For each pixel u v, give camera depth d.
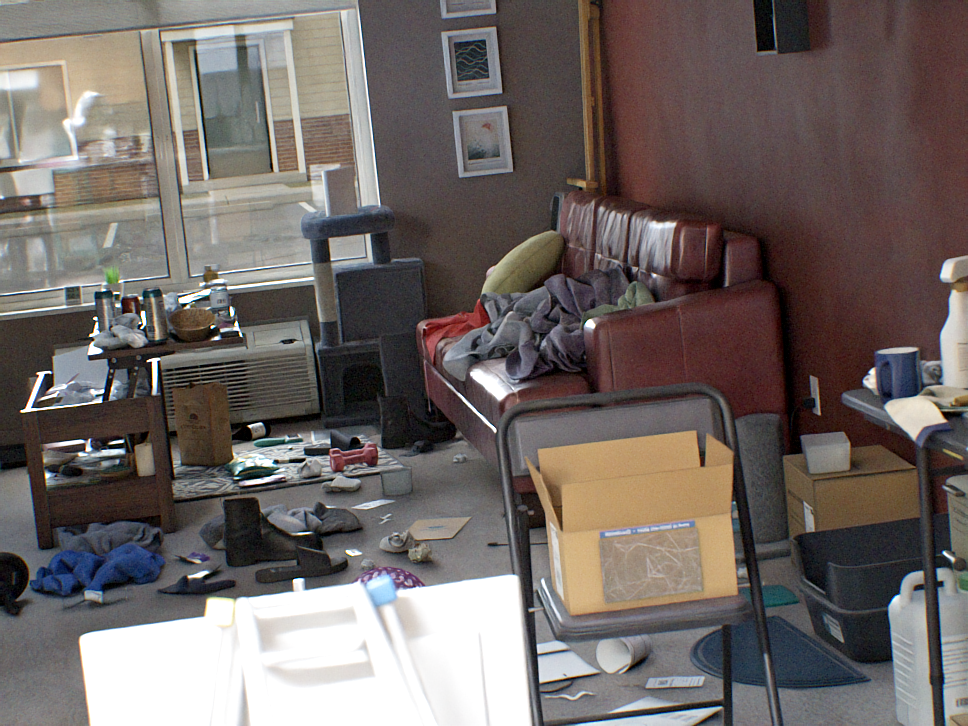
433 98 9.429
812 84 6.286
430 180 9.470
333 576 6.351
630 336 6.641
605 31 9.036
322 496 7.583
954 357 3.966
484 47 9.417
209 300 7.826
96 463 7.547
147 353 7.118
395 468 7.910
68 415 7.126
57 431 7.127
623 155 8.977
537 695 3.953
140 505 7.197
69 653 5.777
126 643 2.125
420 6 9.374
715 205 7.567
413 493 7.470
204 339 7.191
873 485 5.562
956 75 5.154
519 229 9.554
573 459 4.052
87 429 7.141
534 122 9.507
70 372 8.064
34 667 5.671
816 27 6.184
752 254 6.868
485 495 7.308
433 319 8.723
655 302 7.015
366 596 2.064
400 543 6.564
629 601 3.853
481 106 9.464
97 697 2.130
